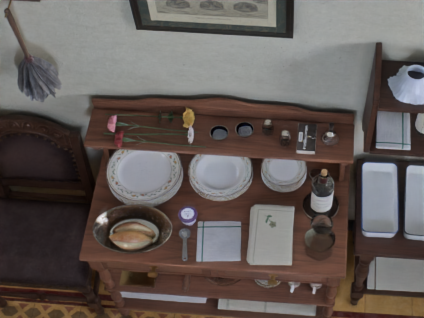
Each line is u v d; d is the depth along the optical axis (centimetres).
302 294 330.0
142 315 363.6
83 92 297.6
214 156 313.6
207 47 267.2
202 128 294.4
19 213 341.3
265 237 295.9
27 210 342.1
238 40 262.6
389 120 286.5
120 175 308.0
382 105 255.9
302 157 287.8
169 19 253.1
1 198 346.7
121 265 304.1
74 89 296.2
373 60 264.4
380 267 353.6
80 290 331.8
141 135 292.7
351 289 348.6
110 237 293.1
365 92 283.9
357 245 301.4
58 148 320.0
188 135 286.3
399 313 364.2
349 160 287.1
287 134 283.9
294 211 307.0
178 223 304.2
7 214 341.1
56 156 321.8
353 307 365.8
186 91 291.8
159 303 353.8
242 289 331.2
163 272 309.0
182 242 299.9
